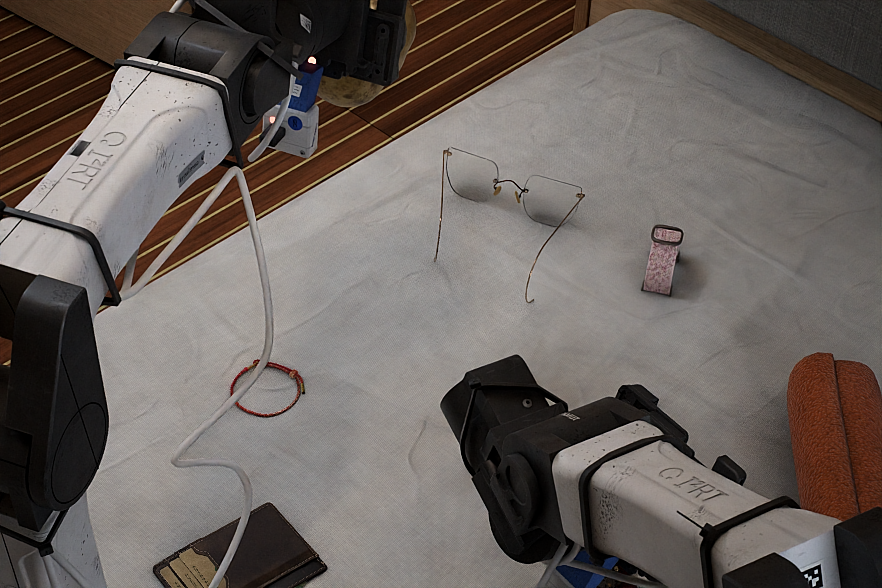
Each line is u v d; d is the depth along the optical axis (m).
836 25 1.673
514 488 0.940
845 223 1.579
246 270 1.503
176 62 0.943
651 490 0.836
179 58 0.943
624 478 0.855
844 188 1.618
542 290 1.493
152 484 1.312
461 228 1.552
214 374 1.404
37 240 0.822
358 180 1.605
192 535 1.275
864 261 1.539
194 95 0.910
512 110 1.696
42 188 0.853
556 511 0.911
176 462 0.949
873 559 0.736
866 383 1.327
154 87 0.914
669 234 1.484
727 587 0.731
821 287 1.512
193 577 1.237
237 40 0.946
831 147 1.665
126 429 1.356
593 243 1.543
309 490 1.312
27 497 0.824
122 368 1.408
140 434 1.351
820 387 1.313
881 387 1.419
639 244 1.544
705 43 1.797
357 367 1.414
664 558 0.828
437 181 1.604
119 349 1.425
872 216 1.587
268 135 1.060
